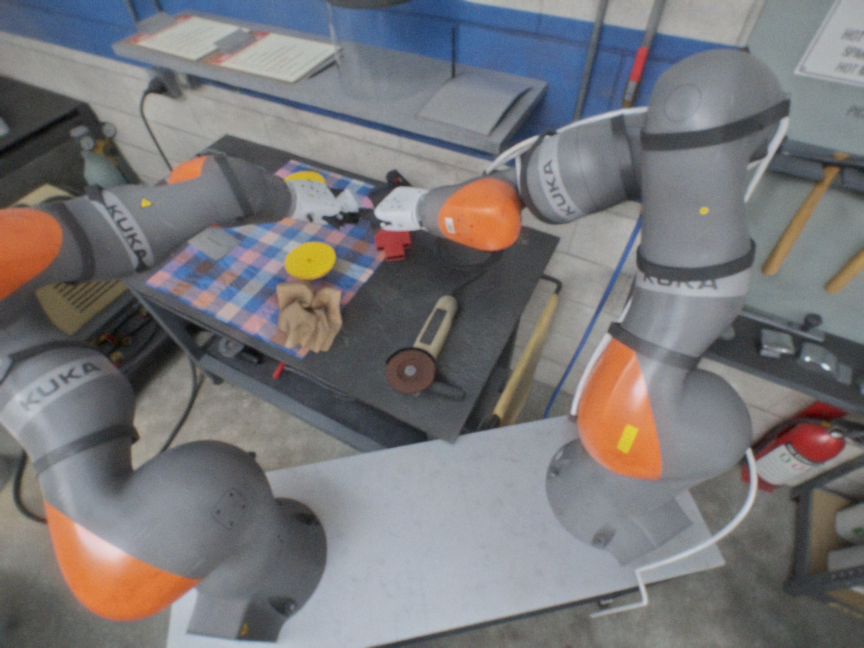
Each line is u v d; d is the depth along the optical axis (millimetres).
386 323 1195
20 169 2015
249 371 1914
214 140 1907
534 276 1280
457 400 1024
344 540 911
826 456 1323
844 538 1542
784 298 1177
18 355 537
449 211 821
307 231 1418
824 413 1387
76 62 1965
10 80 2315
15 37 2050
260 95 1575
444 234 868
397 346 1150
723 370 1496
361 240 1386
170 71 1697
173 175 785
